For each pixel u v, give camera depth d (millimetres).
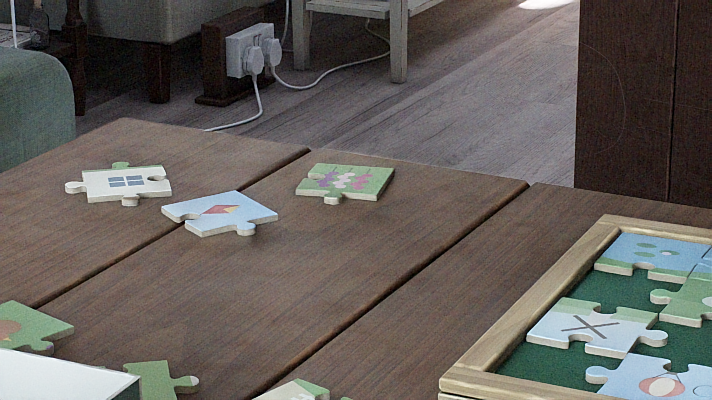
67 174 1113
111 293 930
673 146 2544
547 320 866
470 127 3636
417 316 898
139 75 4032
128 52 4224
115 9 3784
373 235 1007
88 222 1031
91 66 4109
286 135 3597
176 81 3982
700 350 841
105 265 971
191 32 3814
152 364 837
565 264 927
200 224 1014
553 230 1012
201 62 4133
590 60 2603
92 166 1128
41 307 913
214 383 826
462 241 997
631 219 990
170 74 4038
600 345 838
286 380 829
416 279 944
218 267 963
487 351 826
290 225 1023
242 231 1007
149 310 908
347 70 4056
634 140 2588
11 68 1746
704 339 853
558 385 807
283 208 1051
